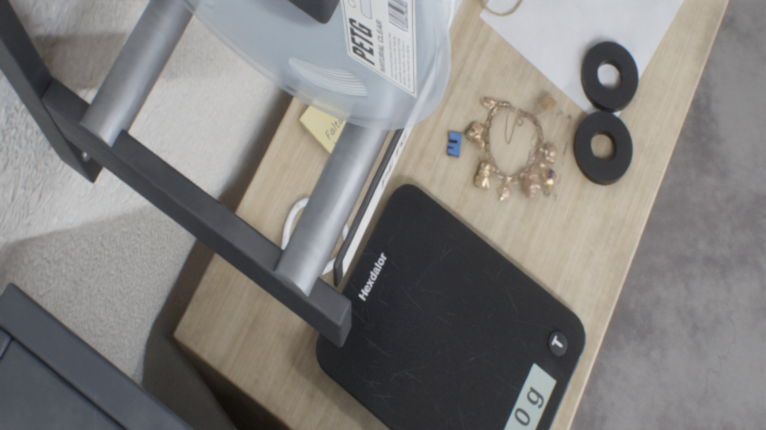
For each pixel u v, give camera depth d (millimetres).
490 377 787
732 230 1737
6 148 490
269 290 443
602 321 821
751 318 1690
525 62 891
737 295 1701
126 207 672
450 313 802
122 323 759
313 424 792
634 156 865
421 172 858
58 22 489
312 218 415
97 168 525
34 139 513
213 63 722
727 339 1678
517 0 910
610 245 840
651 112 878
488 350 794
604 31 901
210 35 694
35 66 423
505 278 812
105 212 641
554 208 850
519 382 786
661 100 882
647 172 861
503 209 849
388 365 789
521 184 856
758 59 1838
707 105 1808
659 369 1661
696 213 1745
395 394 782
